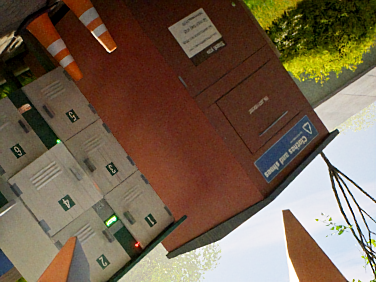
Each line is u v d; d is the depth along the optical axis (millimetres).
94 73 5662
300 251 154
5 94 6123
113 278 5201
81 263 171
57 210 5014
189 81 5389
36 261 5213
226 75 5648
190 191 5781
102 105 5777
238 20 5933
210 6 5781
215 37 5705
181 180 5770
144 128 5693
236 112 5582
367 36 25580
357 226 7244
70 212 5029
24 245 5189
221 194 5653
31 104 5273
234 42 5821
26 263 5276
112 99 5702
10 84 5763
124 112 5709
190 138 5534
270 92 5891
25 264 5287
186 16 5582
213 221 5819
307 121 6066
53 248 5059
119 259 5288
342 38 25950
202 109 5381
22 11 4950
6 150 5012
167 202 5947
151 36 5298
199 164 5613
